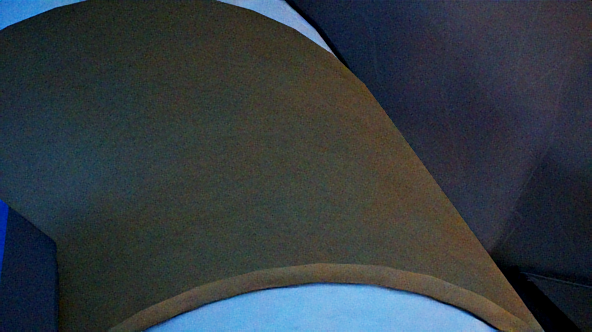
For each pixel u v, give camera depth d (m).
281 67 0.127
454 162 0.191
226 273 0.090
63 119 0.115
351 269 0.091
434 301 0.094
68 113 0.116
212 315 0.089
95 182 0.105
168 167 0.104
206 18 0.135
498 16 0.186
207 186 0.101
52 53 0.128
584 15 0.189
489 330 0.095
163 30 0.130
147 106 0.114
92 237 0.098
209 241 0.094
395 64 0.185
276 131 0.111
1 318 0.079
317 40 0.165
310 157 0.107
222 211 0.097
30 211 0.105
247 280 0.090
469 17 0.185
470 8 0.185
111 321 0.089
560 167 0.195
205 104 0.114
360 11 0.182
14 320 0.081
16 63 0.129
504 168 0.193
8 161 0.113
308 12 0.180
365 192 0.104
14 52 0.131
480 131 0.191
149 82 0.118
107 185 0.104
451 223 0.110
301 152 0.108
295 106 0.118
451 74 0.187
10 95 0.123
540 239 0.198
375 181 0.108
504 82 0.189
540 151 0.193
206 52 0.126
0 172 0.113
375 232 0.097
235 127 0.110
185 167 0.104
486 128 0.191
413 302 0.093
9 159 0.113
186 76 0.120
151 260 0.093
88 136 0.111
